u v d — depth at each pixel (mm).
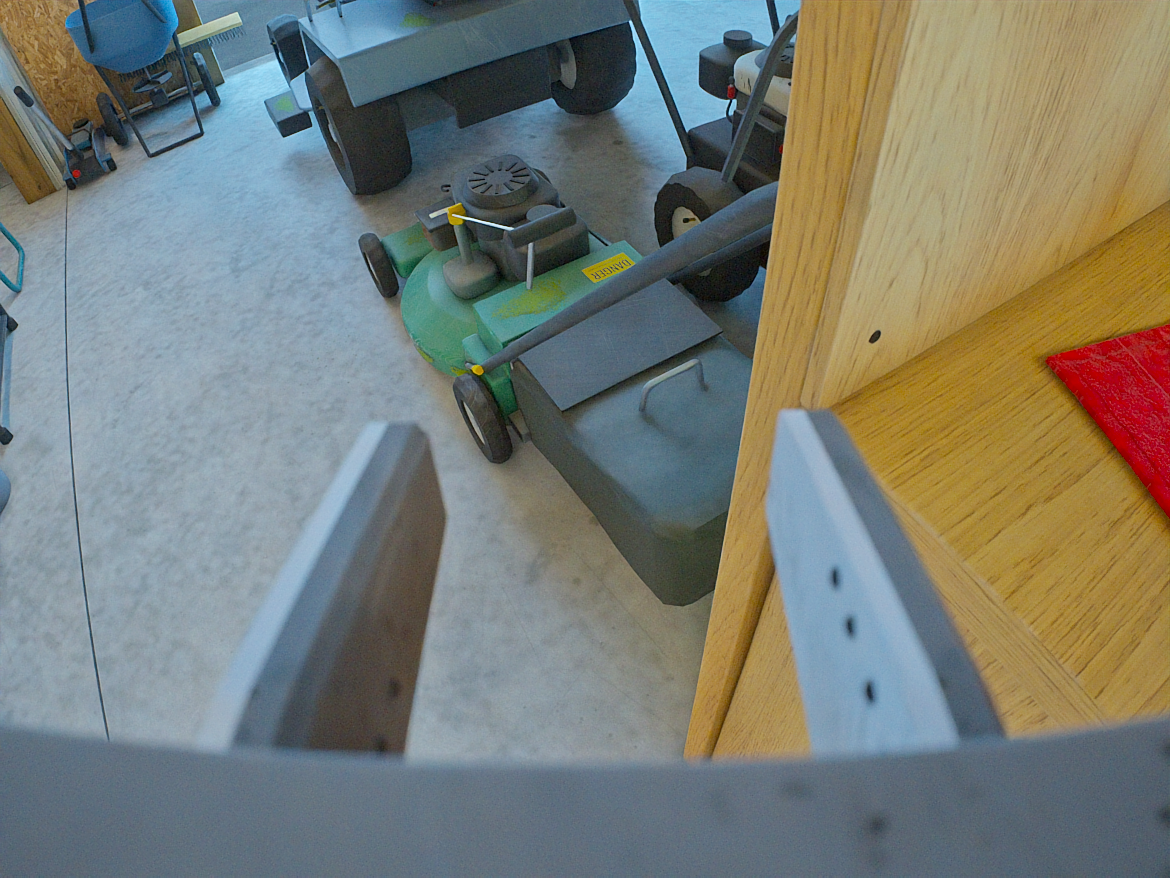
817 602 81
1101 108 294
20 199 2554
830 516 75
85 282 2071
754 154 1442
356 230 2070
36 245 2278
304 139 2506
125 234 2227
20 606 1331
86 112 2743
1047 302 387
